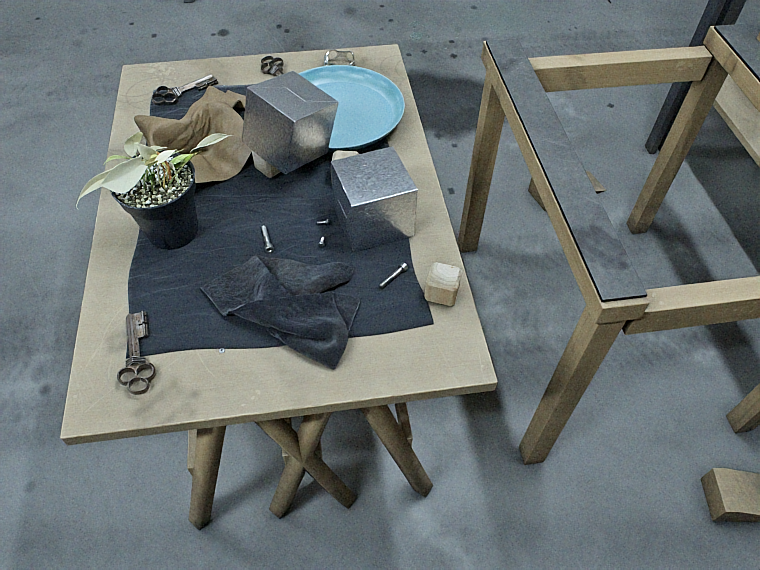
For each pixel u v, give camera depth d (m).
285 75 0.986
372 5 2.461
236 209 1.008
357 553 1.226
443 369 0.837
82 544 1.227
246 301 0.893
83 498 1.282
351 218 0.900
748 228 1.765
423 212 1.011
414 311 0.889
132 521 1.256
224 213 1.003
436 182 1.053
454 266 0.889
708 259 1.693
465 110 2.068
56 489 1.292
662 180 1.583
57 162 1.892
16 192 1.813
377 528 1.255
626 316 0.881
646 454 1.356
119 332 0.865
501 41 1.235
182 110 1.159
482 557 1.224
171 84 1.209
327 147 1.033
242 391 0.813
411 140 1.117
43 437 1.360
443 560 1.220
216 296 0.892
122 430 0.779
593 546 1.239
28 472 1.313
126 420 0.786
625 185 1.863
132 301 0.895
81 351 0.846
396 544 1.237
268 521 1.260
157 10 2.421
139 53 2.244
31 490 1.290
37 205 1.782
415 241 0.973
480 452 1.355
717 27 1.281
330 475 1.149
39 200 1.794
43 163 1.888
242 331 0.867
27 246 1.689
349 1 2.477
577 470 1.333
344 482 1.311
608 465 1.340
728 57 1.252
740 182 1.879
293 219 0.997
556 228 0.984
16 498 1.279
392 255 0.953
